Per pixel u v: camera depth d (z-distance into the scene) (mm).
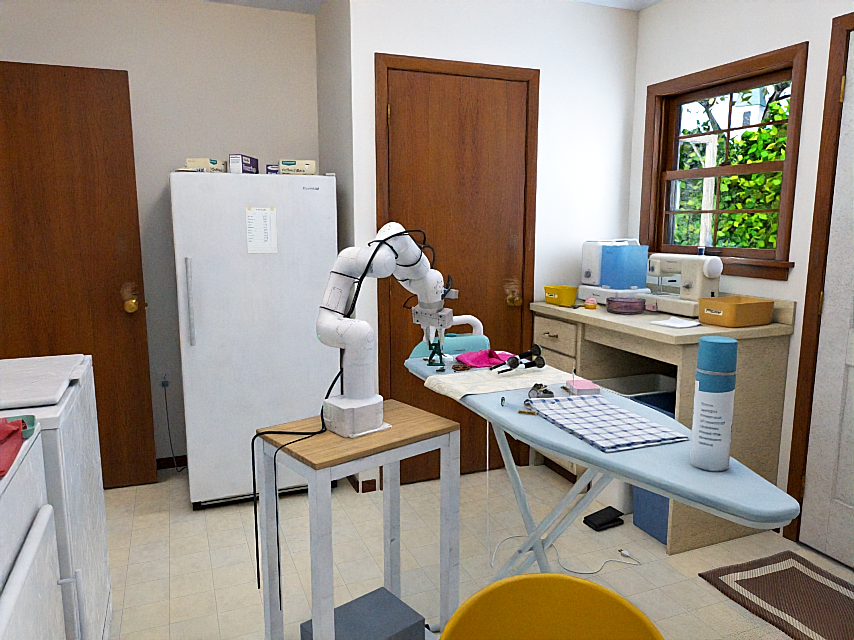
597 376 3059
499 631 922
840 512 2482
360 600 1833
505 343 3334
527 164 3218
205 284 2740
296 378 2954
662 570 2448
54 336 2992
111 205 2993
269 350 2887
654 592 2303
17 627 977
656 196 3353
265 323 2862
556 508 1505
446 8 2946
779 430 2693
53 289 2961
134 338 3114
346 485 3229
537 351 1856
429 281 1806
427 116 2988
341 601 2247
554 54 3193
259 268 2817
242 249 2777
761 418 2640
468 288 3204
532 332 3369
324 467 1413
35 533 1171
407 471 3225
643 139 3368
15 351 2946
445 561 1724
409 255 1702
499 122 3134
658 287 3302
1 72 2769
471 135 3087
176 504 3014
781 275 2641
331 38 3112
